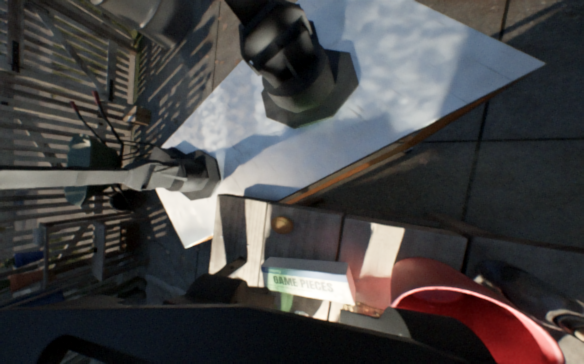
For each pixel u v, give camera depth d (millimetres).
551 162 659
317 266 275
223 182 487
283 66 271
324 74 283
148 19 1495
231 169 473
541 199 671
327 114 340
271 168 412
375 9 307
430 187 829
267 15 202
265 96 408
